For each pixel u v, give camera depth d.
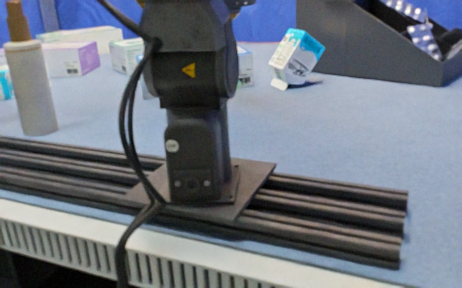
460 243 0.393
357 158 0.569
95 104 0.873
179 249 0.414
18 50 0.668
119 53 1.106
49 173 0.566
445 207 0.449
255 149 0.616
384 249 0.360
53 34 1.377
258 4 1.375
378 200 0.441
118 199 0.468
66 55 1.097
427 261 0.373
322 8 0.942
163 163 0.541
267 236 0.405
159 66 0.414
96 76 1.106
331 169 0.544
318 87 0.892
